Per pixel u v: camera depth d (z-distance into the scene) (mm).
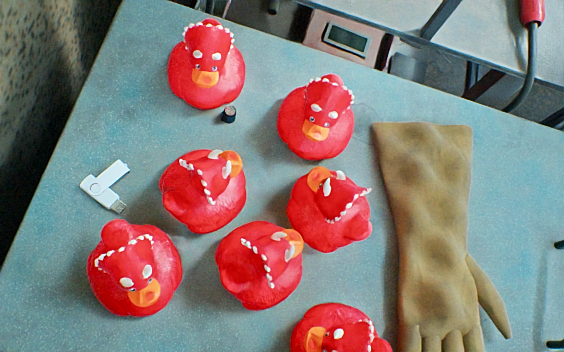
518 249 612
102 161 560
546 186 645
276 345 532
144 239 461
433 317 539
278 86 624
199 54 519
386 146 601
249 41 637
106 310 515
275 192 583
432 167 600
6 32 581
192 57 538
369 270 573
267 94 618
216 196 504
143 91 593
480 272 561
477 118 658
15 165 710
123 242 494
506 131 660
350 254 575
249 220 568
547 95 1707
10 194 723
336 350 463
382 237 588
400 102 646
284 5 1329
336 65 647
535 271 607
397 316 563
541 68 721
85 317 510
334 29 1314
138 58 604
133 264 448
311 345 478
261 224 539
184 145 581
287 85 627
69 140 561
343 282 564
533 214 630
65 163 553
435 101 656
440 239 564
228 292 540
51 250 523
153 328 517
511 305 589
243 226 539
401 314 545
